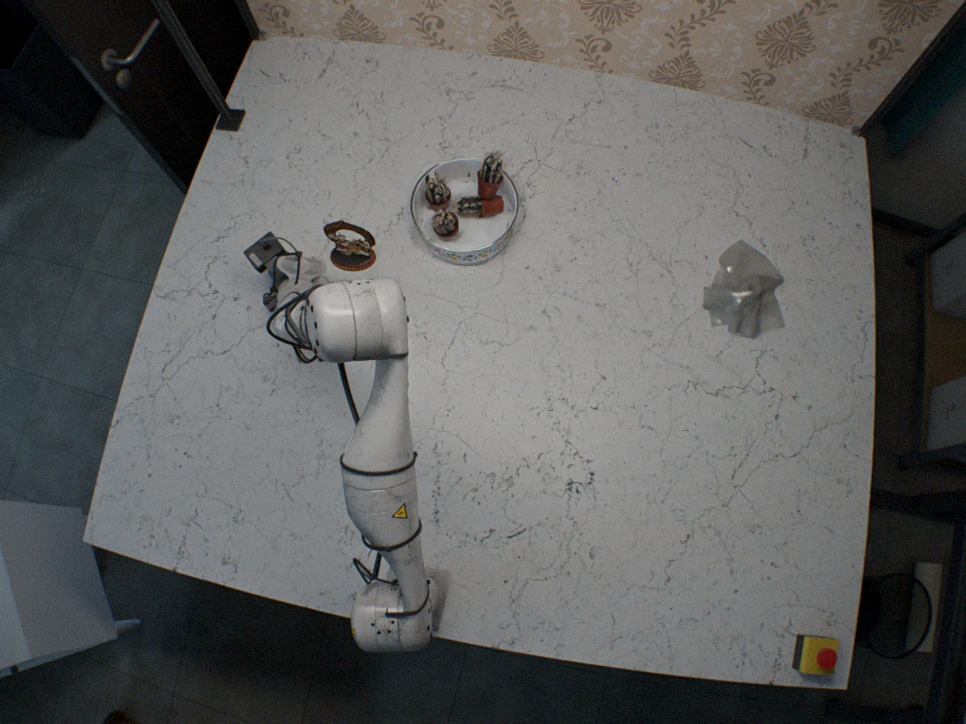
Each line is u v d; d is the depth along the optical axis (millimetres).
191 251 1301
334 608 1110
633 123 1374
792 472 1166
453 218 1257
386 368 714
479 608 1109
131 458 1183
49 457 1990
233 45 1618
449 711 1783
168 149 1511
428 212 1315
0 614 1275
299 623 1854
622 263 1283
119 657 1813
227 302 1269
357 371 1227
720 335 1241
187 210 1328
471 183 1328
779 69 1261
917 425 1899
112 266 2180
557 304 1260
